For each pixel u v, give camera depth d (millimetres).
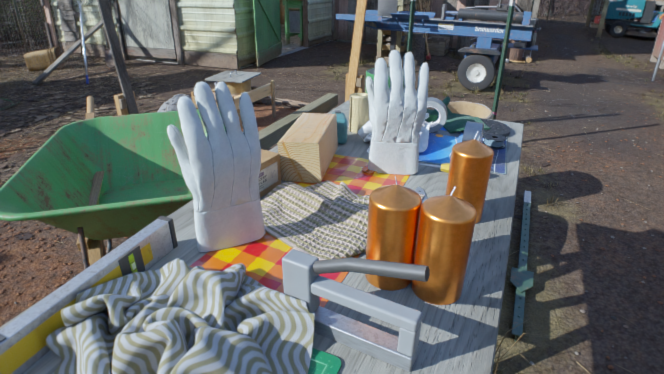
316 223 731
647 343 1465
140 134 1803
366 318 546
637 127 3682
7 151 3054
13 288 1703
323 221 715
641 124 3768
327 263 475
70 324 471
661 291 1715
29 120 3680
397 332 524
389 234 552
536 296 1702
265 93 3585
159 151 1812
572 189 2573
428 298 568
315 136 884
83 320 481
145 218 1266
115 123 1786
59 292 503
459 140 1128
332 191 853
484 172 707
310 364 476
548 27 11347
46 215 1004
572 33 10231
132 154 1784
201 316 510
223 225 661
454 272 543
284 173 893
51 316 481
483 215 781
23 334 450
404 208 536
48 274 1793
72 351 468
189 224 745
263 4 5517
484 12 4722
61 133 1615
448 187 749
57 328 492
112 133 1776
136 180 1773
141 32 6000
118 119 1792
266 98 4092
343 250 656
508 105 4207
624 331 1521
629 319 1575
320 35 7658
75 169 1580
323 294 489
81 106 4078
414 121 877
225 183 626
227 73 3493
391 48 5348
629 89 4997
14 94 4546
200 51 5789
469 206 532
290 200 789
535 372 1367
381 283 591
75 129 1703
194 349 411
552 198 2402
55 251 1947
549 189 2567
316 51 6994
